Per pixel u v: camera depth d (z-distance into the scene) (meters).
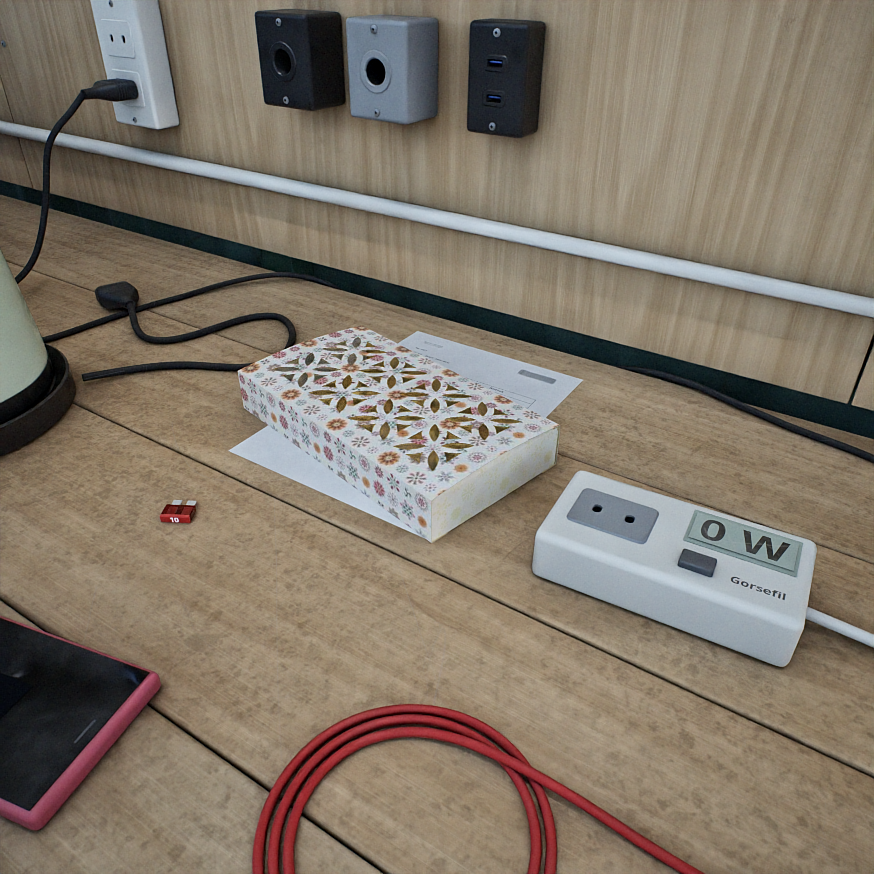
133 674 0.361
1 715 0.340
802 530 0.478
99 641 0.394
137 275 0.837
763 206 0.541
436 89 0.635
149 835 0.308
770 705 0.366
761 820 0.317
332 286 0.830
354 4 0.645
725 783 0.331
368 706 0.362
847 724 0.357
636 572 0.398
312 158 0.751
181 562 0.446
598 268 0.635
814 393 0.584
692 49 0.519
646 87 0.547
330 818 0.315
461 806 0.320
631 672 0.382
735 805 0.322
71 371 0.645
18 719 0.339
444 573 0.442
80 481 0.512
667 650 0.394
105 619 0.407
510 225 0.651
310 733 0.349
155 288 0.806
